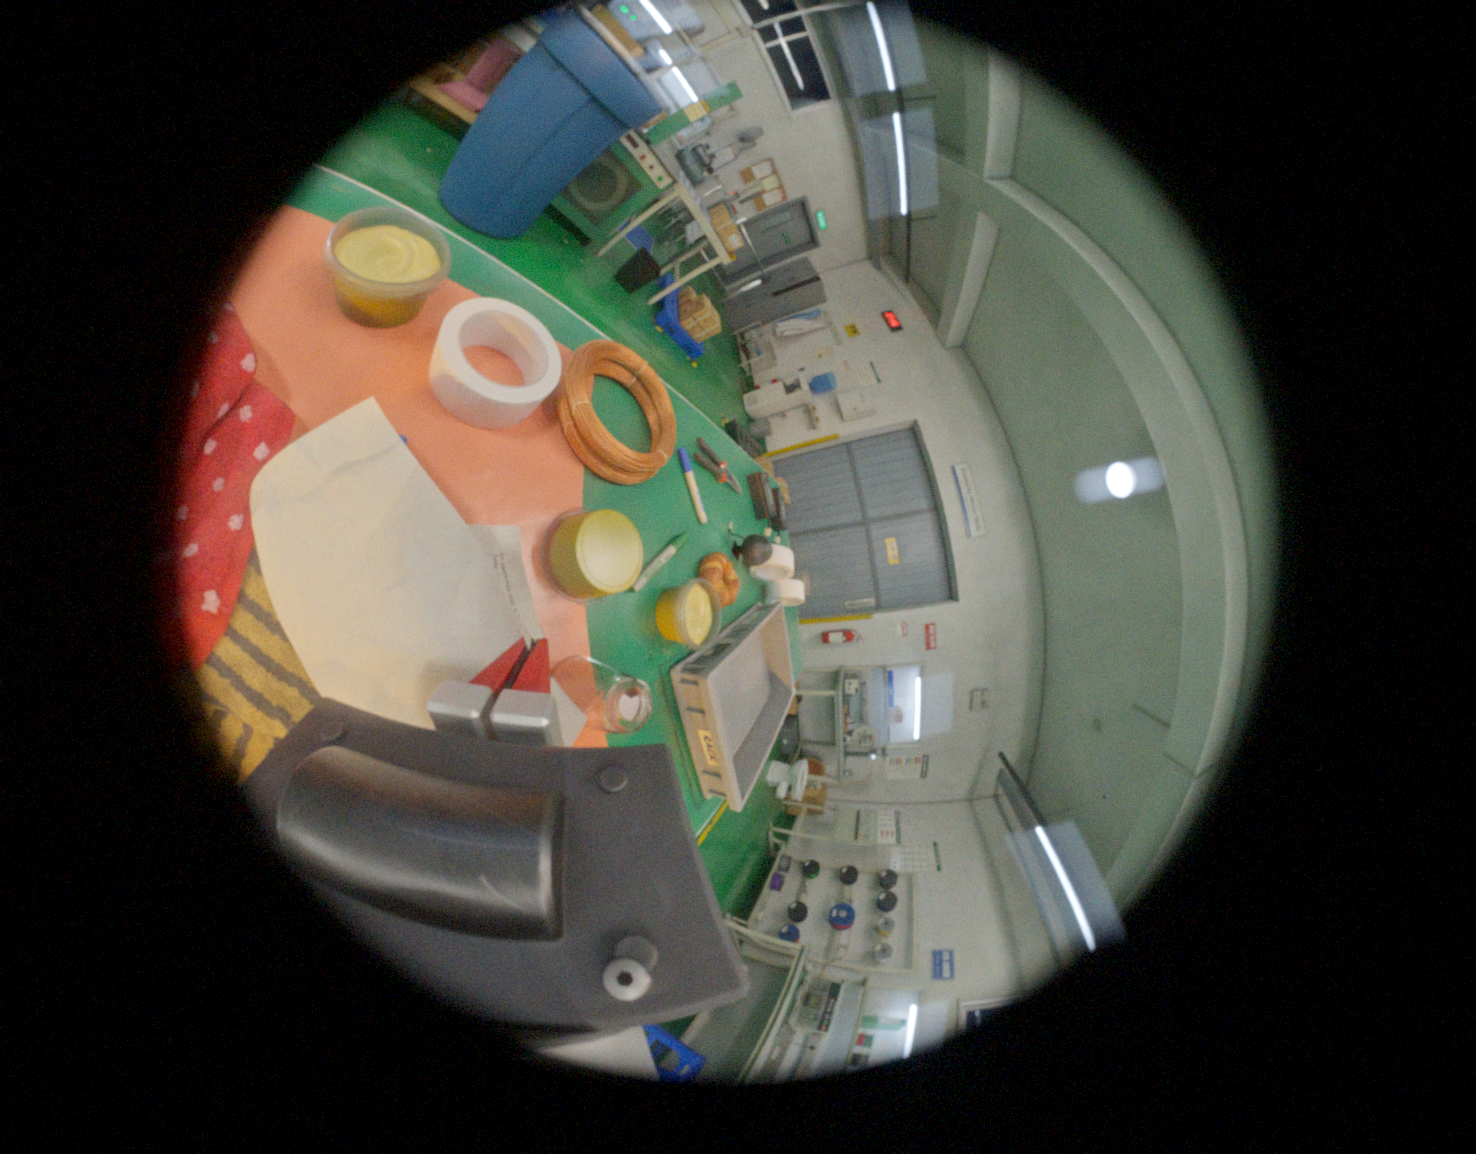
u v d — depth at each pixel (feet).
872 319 9.905
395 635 0.185
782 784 6.675
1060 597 4.958
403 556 0.207
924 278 7.881
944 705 7.234
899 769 7.474
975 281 4.698
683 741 0.998
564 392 0.714
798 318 11.377
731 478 1.890
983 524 7.390
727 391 9.943
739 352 13.246
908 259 6.799
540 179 1.299
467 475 0.483
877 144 3.268
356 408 0.173
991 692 6.384
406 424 0.337
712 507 1.679
